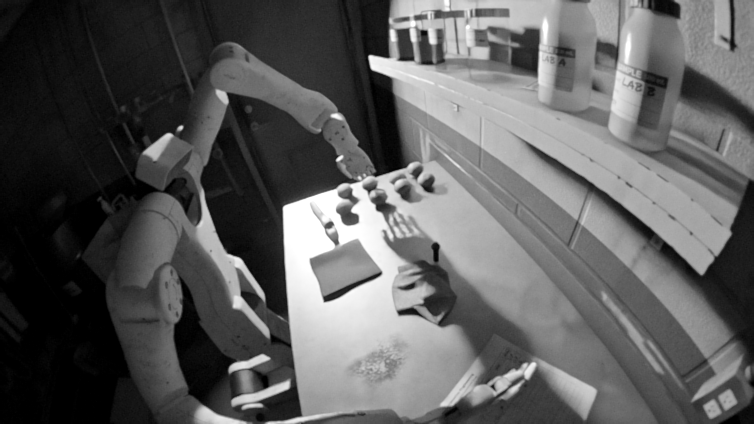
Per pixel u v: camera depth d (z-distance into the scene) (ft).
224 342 2.049
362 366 1.804
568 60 0.794
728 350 0.473
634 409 1.017
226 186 6.242
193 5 3.676
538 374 1.480
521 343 1.694
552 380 1.415
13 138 2.784
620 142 0.702
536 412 1.286
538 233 2.151
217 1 4.167
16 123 2.681
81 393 3.724
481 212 2.861
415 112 4.108
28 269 4.575
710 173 0.481
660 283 1.007
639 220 1.117
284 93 1.966
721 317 0.567
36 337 4.008
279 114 6.170
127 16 3.183
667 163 0.569
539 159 1.874
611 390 1.198
